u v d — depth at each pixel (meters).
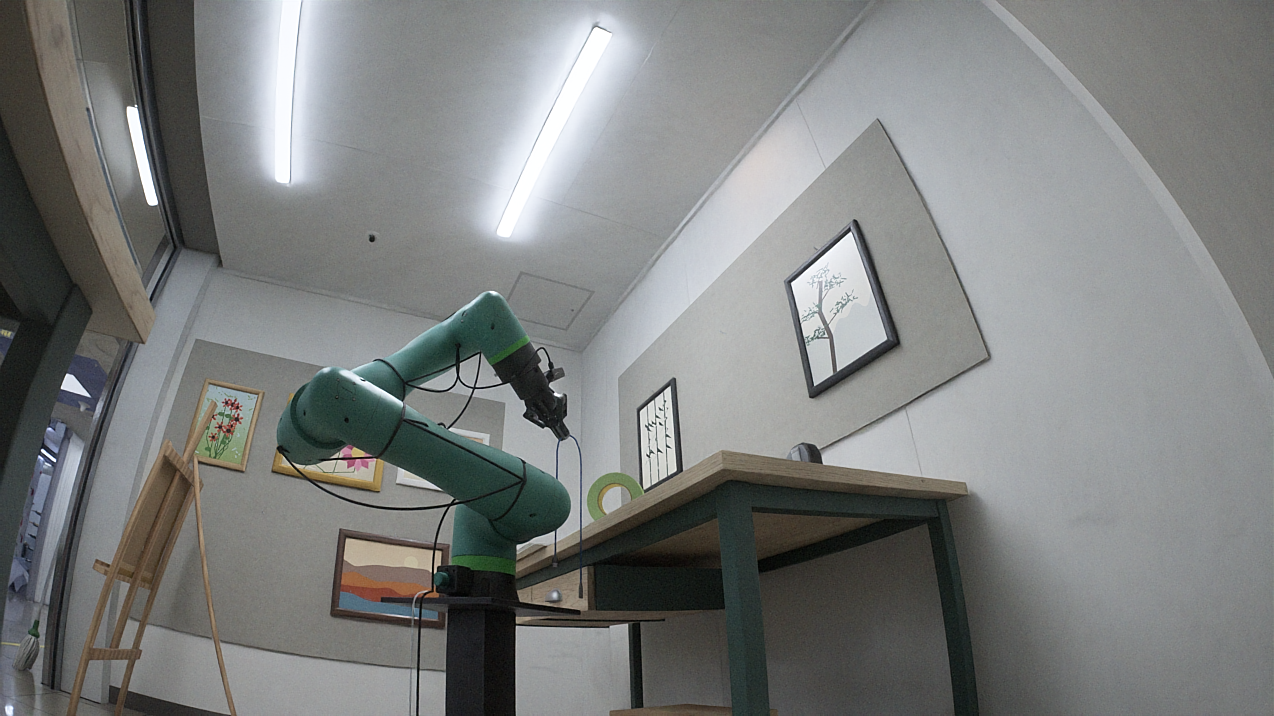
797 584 1.493
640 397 2.678
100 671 1.410
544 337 3.511
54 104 0.150
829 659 1.304
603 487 1.254
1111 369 0.812
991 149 1.136
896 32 1.479
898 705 1.065
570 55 1.814
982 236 1.148
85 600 1.511
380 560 2.440
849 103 1.667
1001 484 1.001
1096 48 0.256
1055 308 0.948
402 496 2.655
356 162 2.156
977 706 0.843
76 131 0.178
